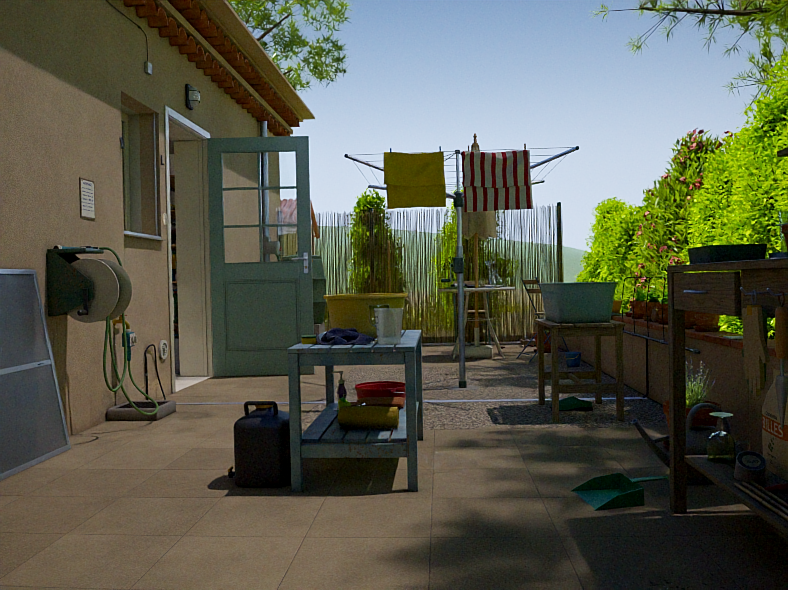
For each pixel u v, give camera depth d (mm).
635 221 6907
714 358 3455
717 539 2078
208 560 2024
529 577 1858
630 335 5006
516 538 2145
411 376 2652
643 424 3748
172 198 8862
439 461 3097
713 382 3160
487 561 1974
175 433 3809
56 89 3718
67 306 3595
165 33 5141
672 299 2312
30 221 3459
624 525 2227
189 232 6207
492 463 3040
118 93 4463
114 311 3755
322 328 8394
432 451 3284
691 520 2251
